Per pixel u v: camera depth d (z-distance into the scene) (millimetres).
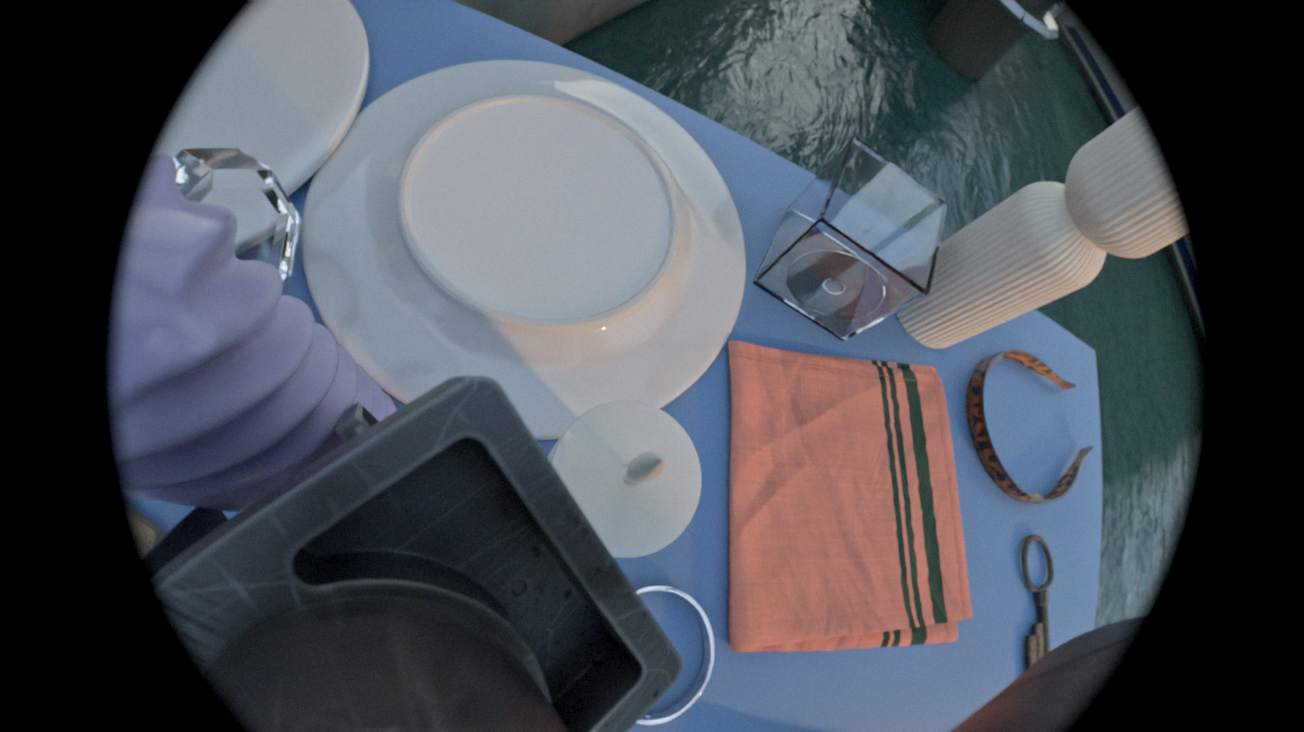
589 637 96
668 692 225
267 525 56
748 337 302
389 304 234
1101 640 56
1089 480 365
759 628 237
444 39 305
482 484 85
